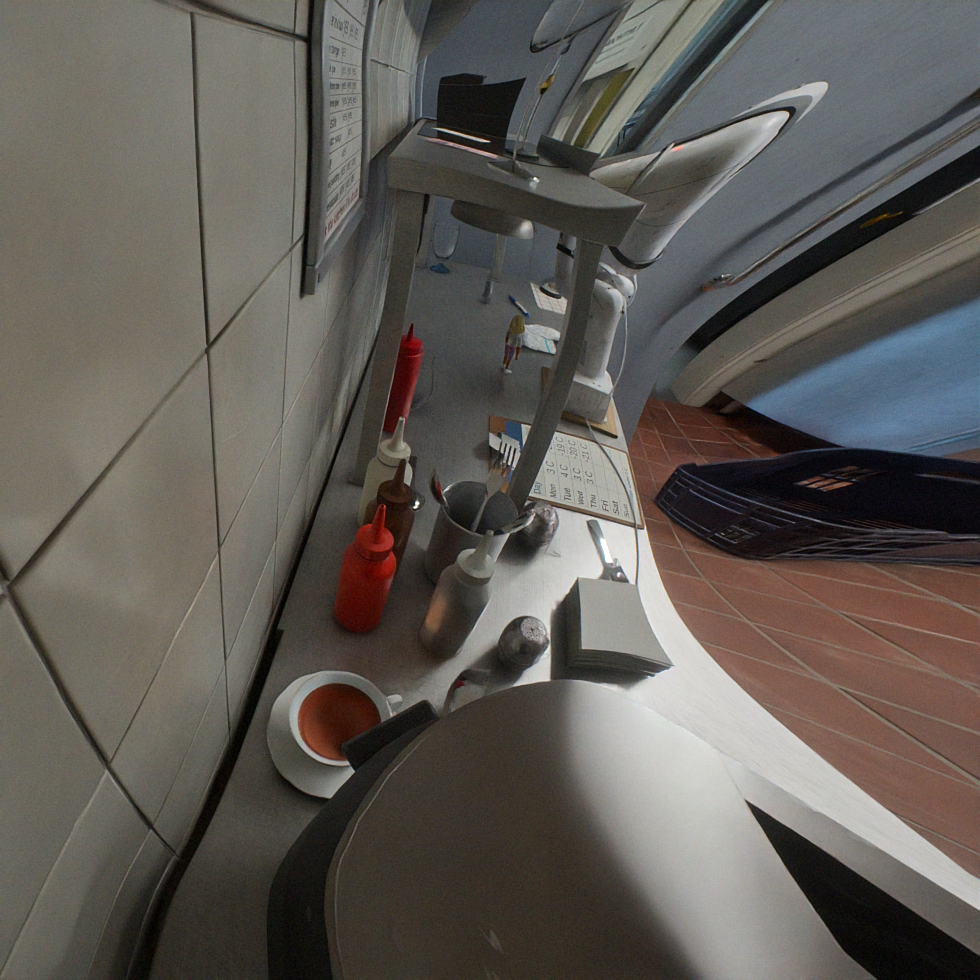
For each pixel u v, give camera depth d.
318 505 0.891
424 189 0.568
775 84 1.257
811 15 1.225
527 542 0.751
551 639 0.642
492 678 0.611
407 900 0.213
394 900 0.213
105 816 0.262
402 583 0.727
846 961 0.233
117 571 0.219
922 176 1.326
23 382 0.140
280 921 0.260
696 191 0.770
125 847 0.305
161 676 0.303
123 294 0.177
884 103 1.275
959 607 1.729
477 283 1.530
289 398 0.470
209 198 0.222
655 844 0.238
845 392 2.202
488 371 1.144
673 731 0.271
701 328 3.163
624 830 0.238
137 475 0.216
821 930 0.236
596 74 1.967
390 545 0.584
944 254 2.241
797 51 1.241
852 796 0.531
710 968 0.221
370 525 0.607
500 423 0.995
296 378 0.479
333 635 0.669
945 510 1.931
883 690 1.510
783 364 2.381
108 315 0.171
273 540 0.553
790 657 1.535
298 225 0.369
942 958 0.257
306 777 0.526
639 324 1.538
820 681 1.498
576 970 0.211
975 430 2.004
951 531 1.929
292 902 0.251
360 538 0.592
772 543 1.740
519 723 0.281
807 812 0.264
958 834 1.322
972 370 2.070
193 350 0.243
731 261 1.398
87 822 0.239
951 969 0.257
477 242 1.661
